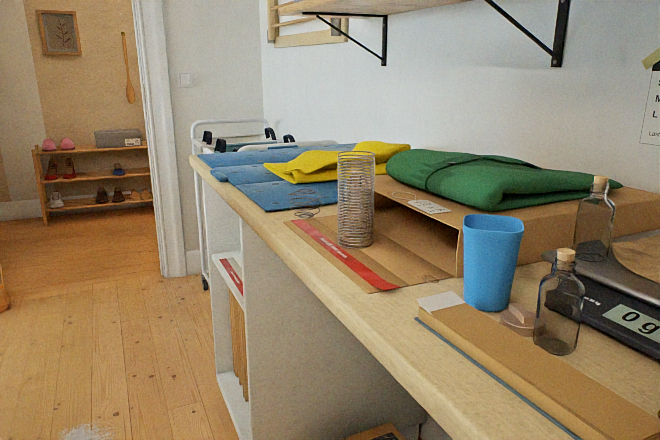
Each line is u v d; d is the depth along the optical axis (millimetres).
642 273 580
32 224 3827
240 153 1545
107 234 3601
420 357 492
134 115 4108
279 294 1260
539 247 721
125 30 3929
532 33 1062
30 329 2326
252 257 1205
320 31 1979
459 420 413
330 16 1601
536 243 718
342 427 1454
